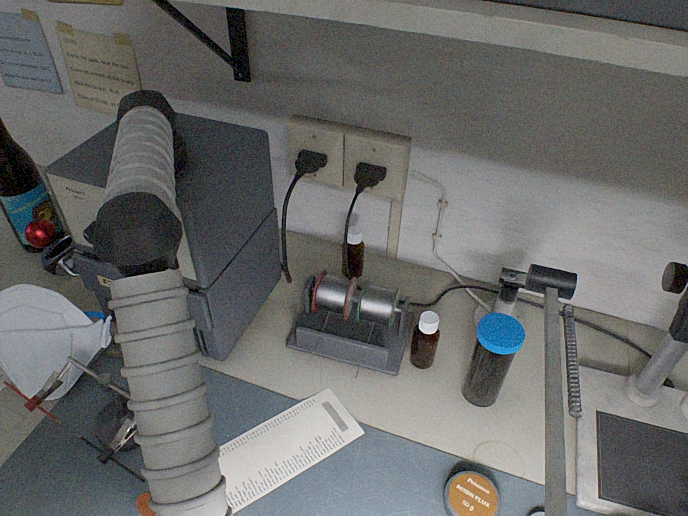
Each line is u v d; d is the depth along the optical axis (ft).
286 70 2.196
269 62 2.201
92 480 1.736
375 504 1.702
